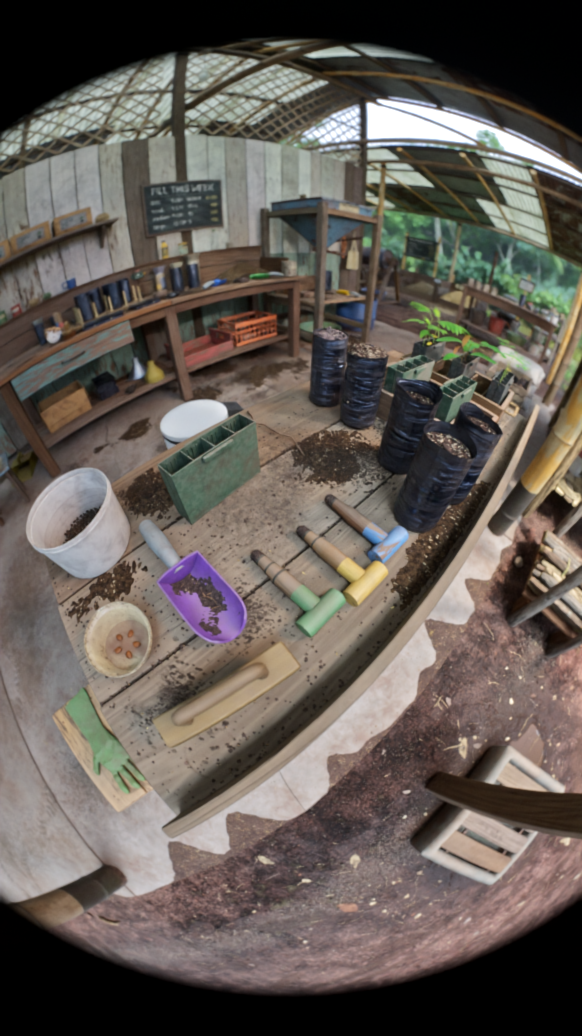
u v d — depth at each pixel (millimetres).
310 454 601
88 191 722
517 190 1249
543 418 1974
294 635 382
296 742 243
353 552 462
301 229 1703
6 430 1464
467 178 1610
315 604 381
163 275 1460
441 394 443
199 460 427
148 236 1294
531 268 12902
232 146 947
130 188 895
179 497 436
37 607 971
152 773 254
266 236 1772
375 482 556
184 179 1055
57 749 622
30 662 815
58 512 444
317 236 1501
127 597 410
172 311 1395
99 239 1076
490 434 379
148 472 577
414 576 429
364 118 901
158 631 380
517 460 509
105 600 404
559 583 687
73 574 413
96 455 1579
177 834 165
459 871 297
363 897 333
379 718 782
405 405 449
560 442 742
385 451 545
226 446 446
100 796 546
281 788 646
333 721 257
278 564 450
